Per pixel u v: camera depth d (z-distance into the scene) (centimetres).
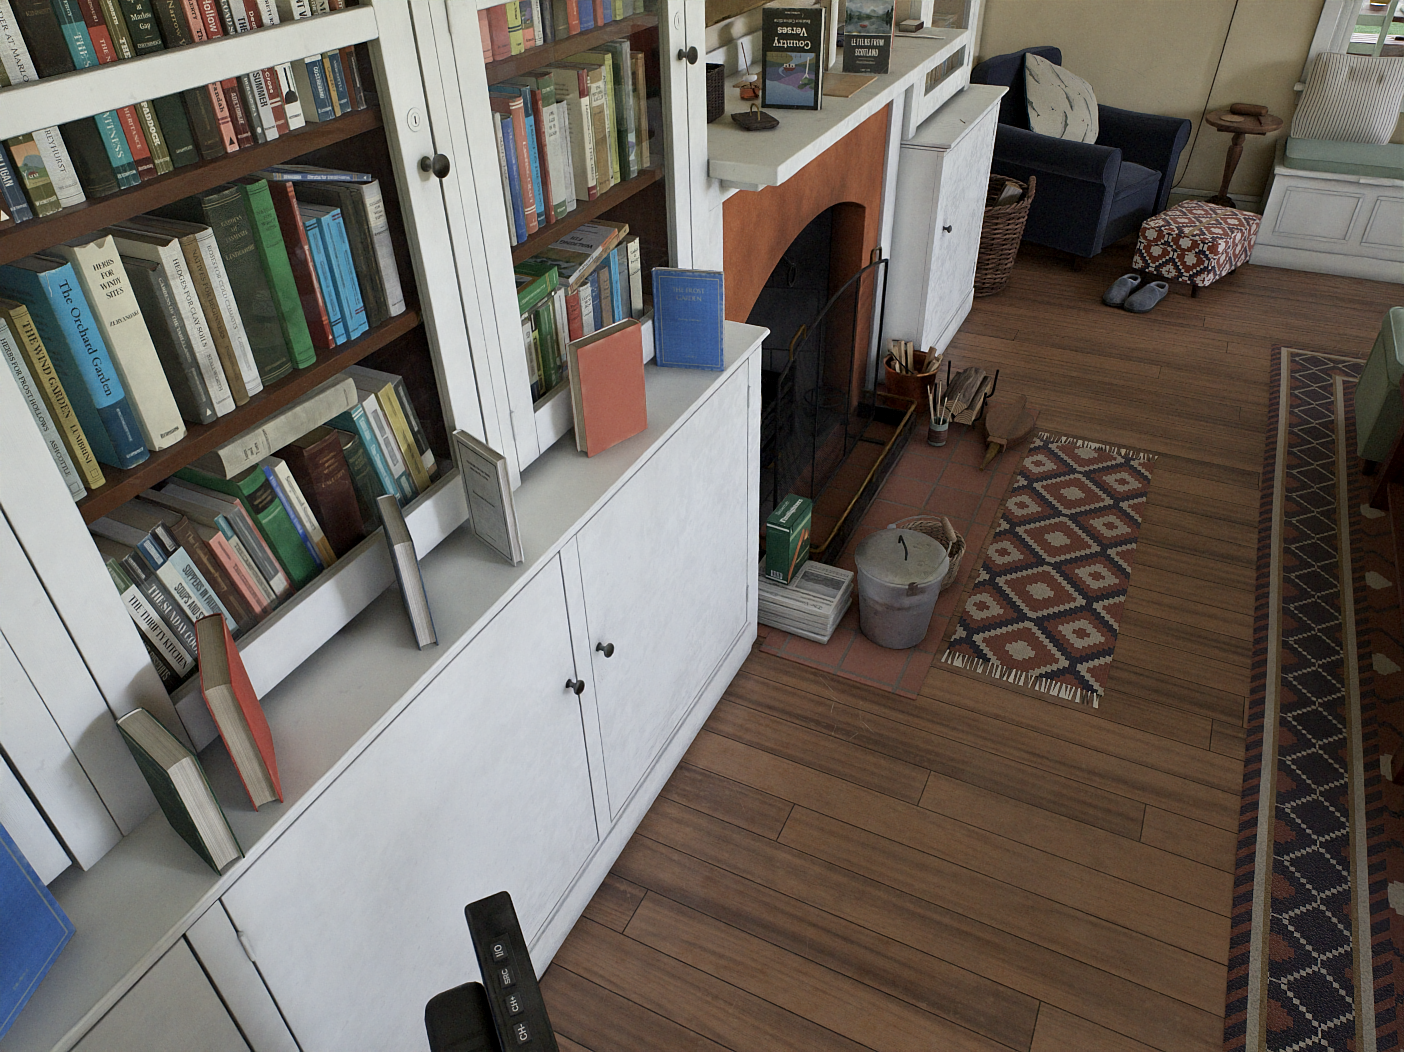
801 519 253.4
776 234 244.9
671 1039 175.5
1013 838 207.5
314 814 116.2
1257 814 210.2
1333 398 351.5
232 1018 113.1
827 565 265.8
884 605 244.4
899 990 181.7
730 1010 179.4
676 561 197.1
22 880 90.8
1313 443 327.8
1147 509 301.0
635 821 210.3
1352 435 331.3
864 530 295.1
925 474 318.6
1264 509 298.7
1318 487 307.3
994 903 195.4
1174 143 448.2
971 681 244.5
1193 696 238.6
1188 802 213.8
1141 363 377.7
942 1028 175.9
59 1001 92.3
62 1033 89.8
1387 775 217.6
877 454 329.0
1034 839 207.2
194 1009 106.2
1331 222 432.1
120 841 106.5
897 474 319.0
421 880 140.9
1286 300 420.6
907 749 227.5
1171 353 383.7
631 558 177.7
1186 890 196.7
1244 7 443.5
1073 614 262.8
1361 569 274.7
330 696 123.3
